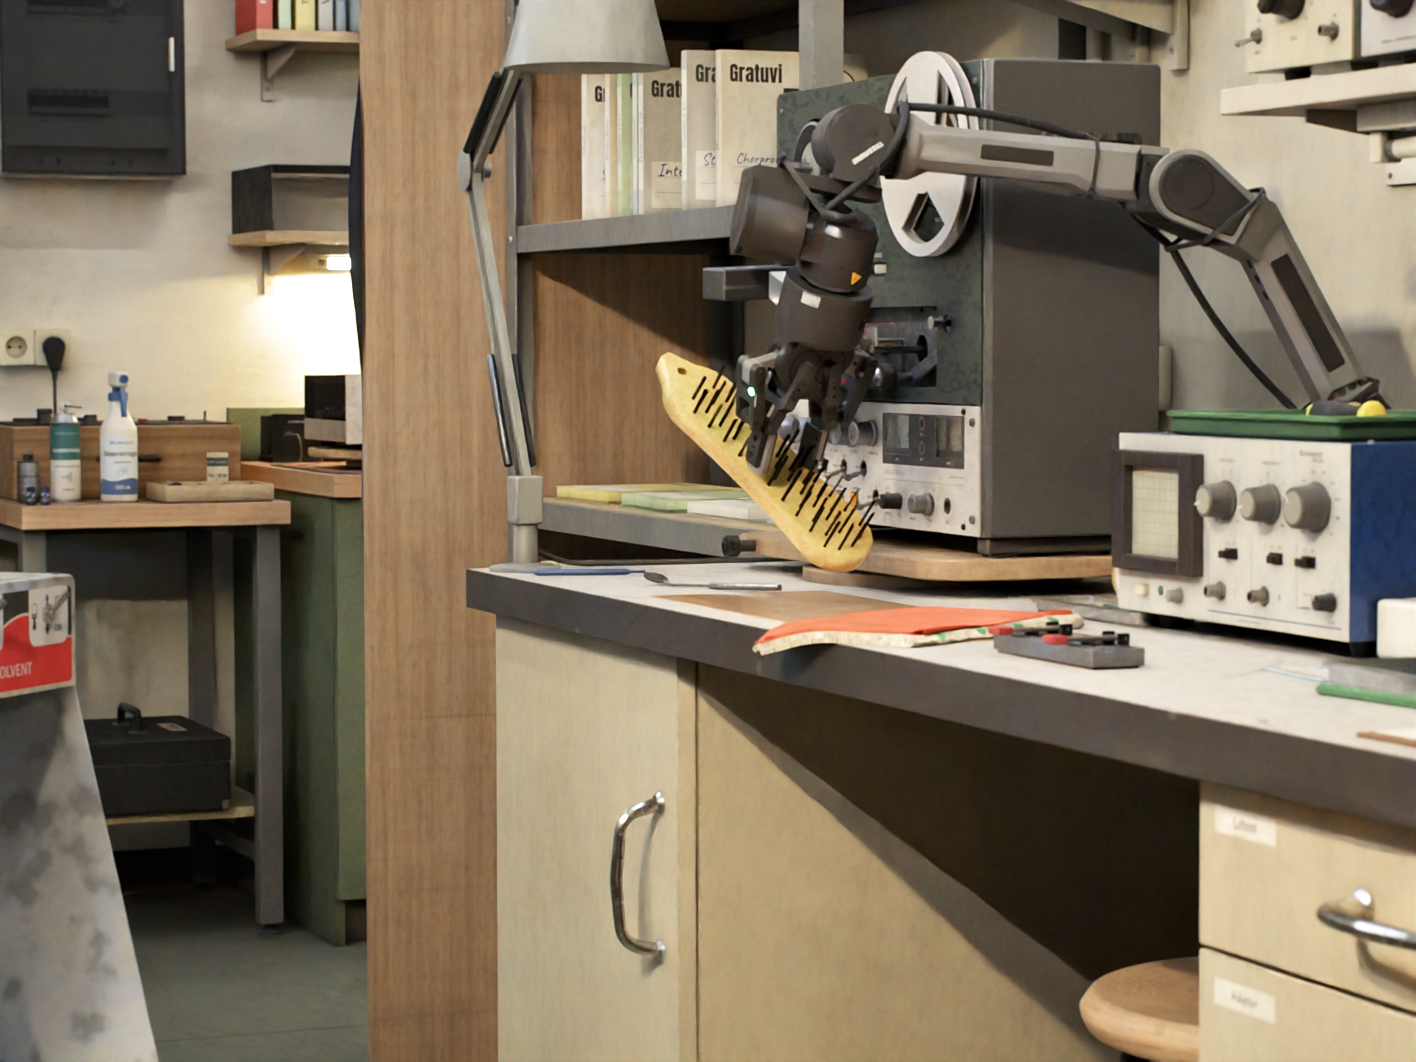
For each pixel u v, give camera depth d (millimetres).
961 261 2993
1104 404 2994
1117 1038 2379
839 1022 2985
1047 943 3056
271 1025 5167
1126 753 2124
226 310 6424
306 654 5965
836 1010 2984
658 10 4350
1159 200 2826
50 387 6311
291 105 6449
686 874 2927
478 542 4479
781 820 2955
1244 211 2835
